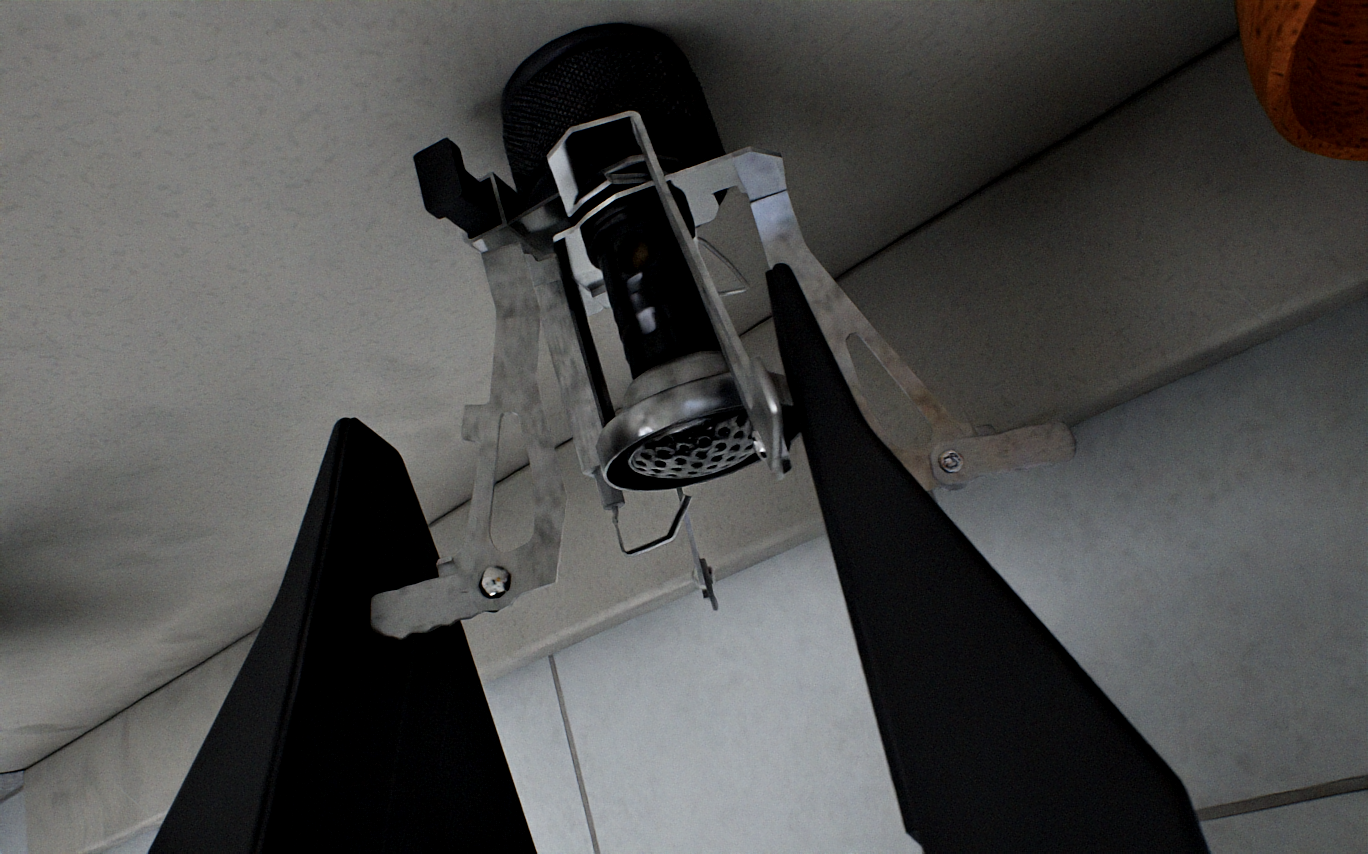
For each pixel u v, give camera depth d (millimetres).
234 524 290
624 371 267
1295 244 185
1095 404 209
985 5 166
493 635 313
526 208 147
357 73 140
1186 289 196
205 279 175
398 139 156
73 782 497
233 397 218
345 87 142
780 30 157
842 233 228
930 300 230
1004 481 238
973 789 78
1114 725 76
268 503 282
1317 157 184
